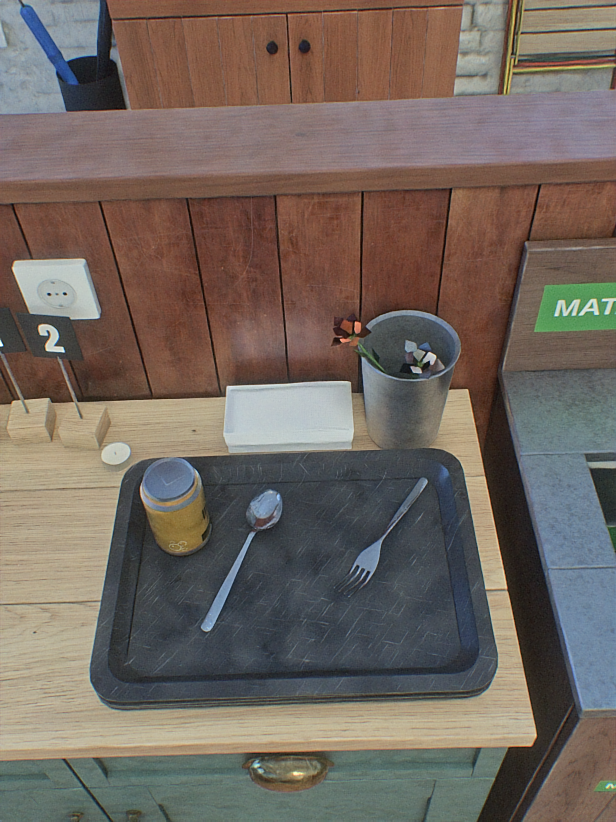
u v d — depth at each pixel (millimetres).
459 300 999
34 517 998
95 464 1049
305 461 986
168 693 801
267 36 2337
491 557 938
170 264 951
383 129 903
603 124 892
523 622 1023
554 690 893
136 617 877
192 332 1034
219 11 2284
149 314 1010
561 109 916
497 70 2840
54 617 908
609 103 921
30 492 1023
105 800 994
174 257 944
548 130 889
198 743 811
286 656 842
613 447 975
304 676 818
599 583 856
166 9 2279
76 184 863
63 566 951
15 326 951
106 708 837
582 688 783
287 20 2499
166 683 808
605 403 1021
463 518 924
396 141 886
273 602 883
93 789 961
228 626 866
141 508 966
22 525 991
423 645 845
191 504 855
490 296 995
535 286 953
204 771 933
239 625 867
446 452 987
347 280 973
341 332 864
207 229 915
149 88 2450
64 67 2657
